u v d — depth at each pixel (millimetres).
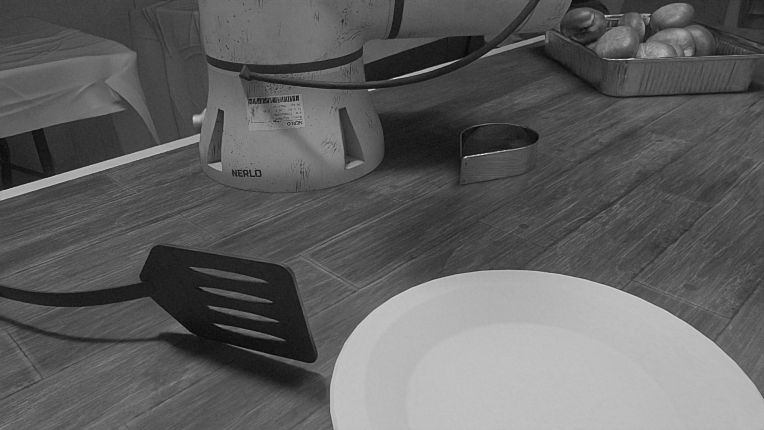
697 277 451
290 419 333
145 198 579
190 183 608
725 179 602
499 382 353
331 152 585
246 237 511
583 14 934
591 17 933
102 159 1902
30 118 1386
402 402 338
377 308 390
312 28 543
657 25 993
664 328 369
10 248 499
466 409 335
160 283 376
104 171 637
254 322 360
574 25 943
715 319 406
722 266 463
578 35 962
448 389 349
